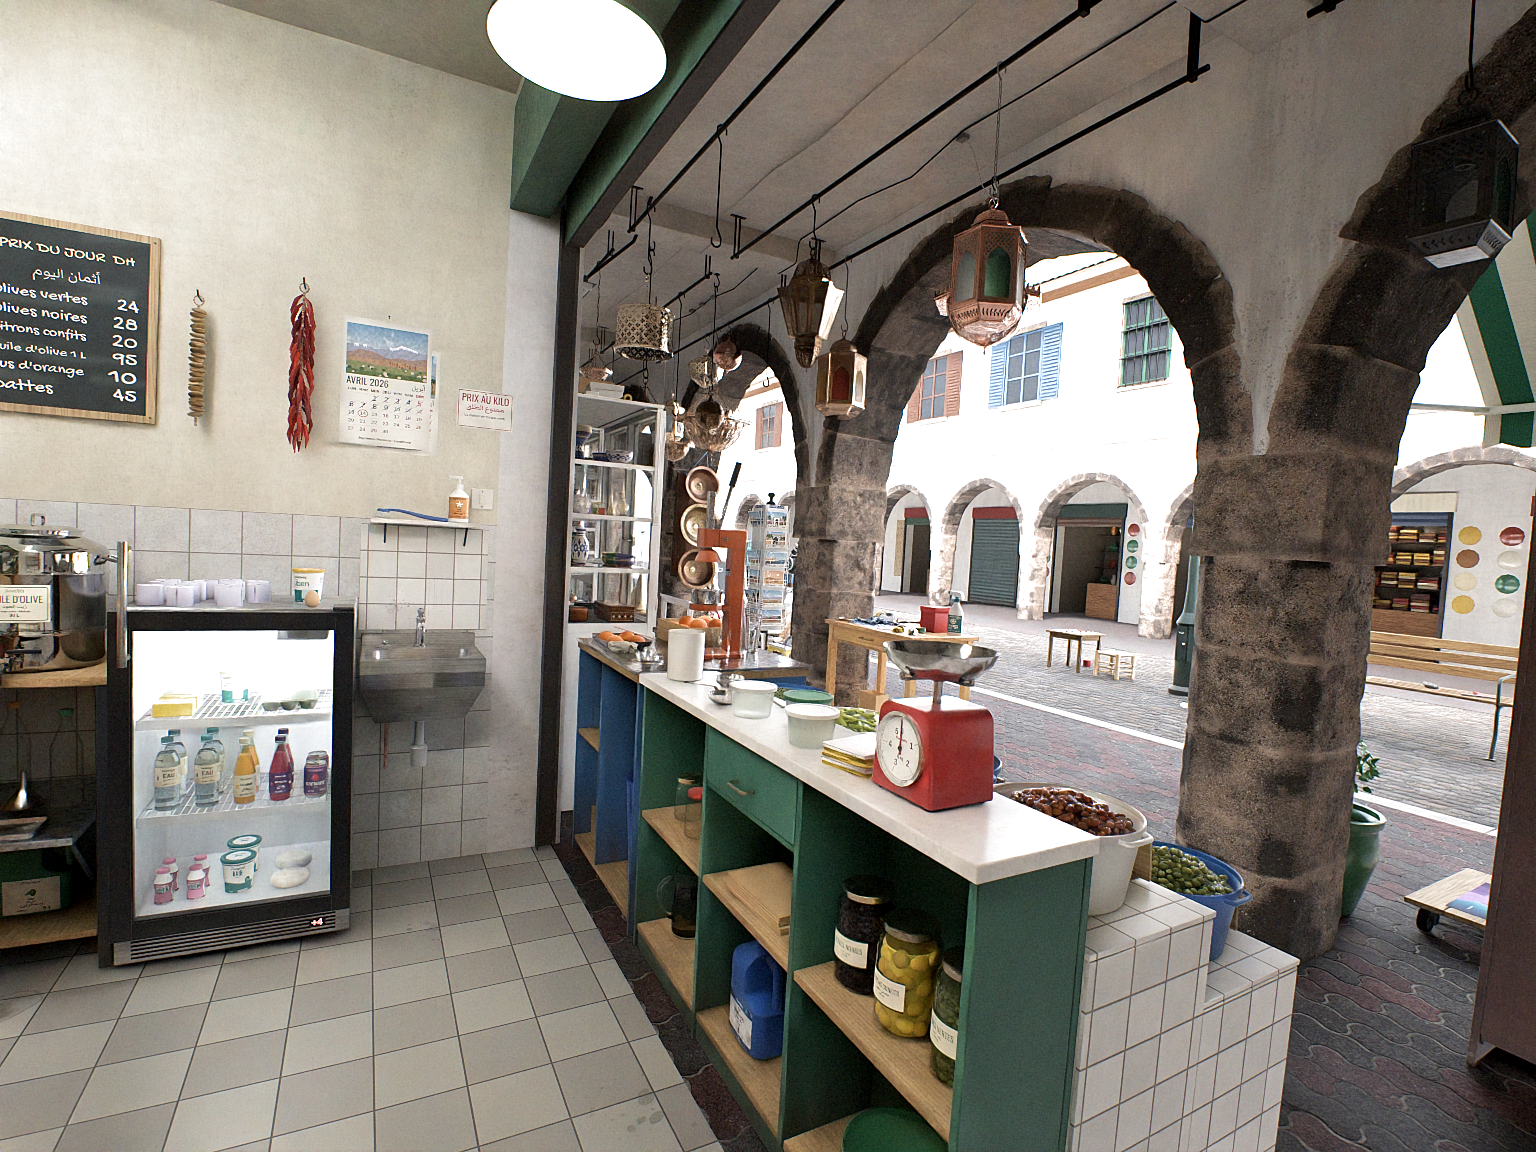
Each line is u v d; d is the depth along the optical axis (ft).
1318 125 7.765
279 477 8.509
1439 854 11.671
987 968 3.584
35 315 7.317
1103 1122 4.103
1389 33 7.185
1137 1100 4.248
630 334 13.177
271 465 8.462
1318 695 7.892
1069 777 14.952
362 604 8.997
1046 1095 3.883
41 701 7.601
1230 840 8.433
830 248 15.945
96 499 7.715
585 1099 5.683
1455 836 12.530
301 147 8.358
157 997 6.495
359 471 8.902
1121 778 15.069
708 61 5.783
